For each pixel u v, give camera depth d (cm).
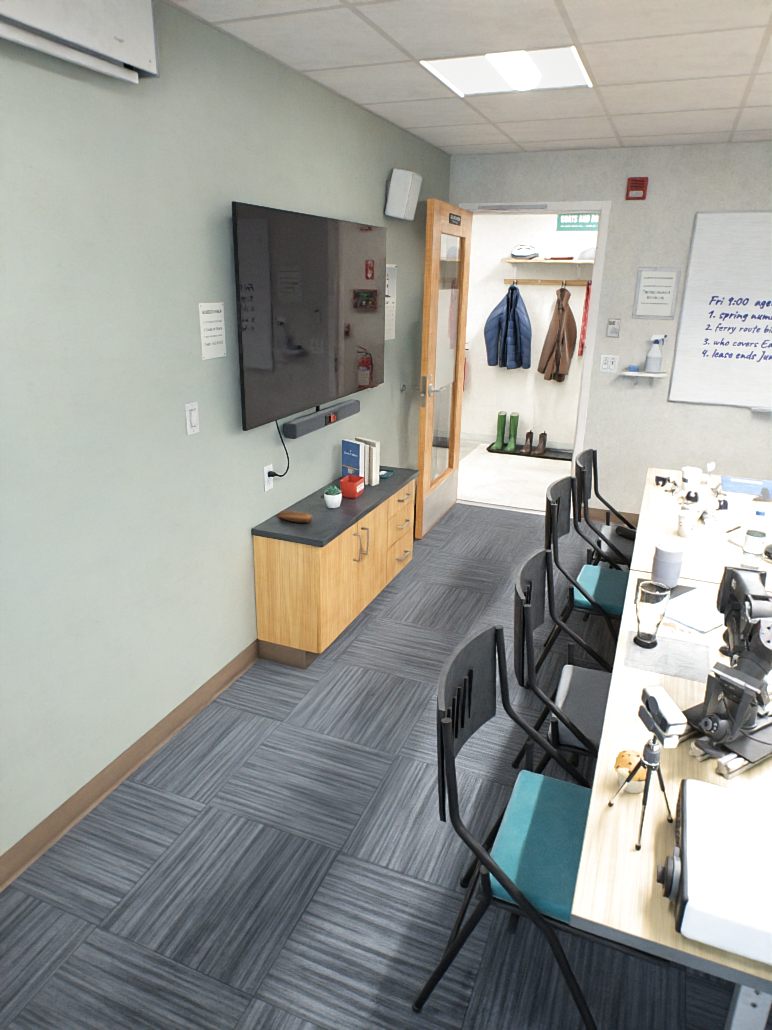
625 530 346.5
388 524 366.0
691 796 124.3
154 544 243.3
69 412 200.1
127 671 239.4
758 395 446.4
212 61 236.1
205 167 240.4
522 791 176.2
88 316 201.7
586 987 175.9
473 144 434.7
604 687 221.6
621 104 328.6
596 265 460.5
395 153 389.1
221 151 247.3
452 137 414.5
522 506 542.5
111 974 177.0
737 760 143.0
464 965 180.9
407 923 192.3
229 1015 167.7
